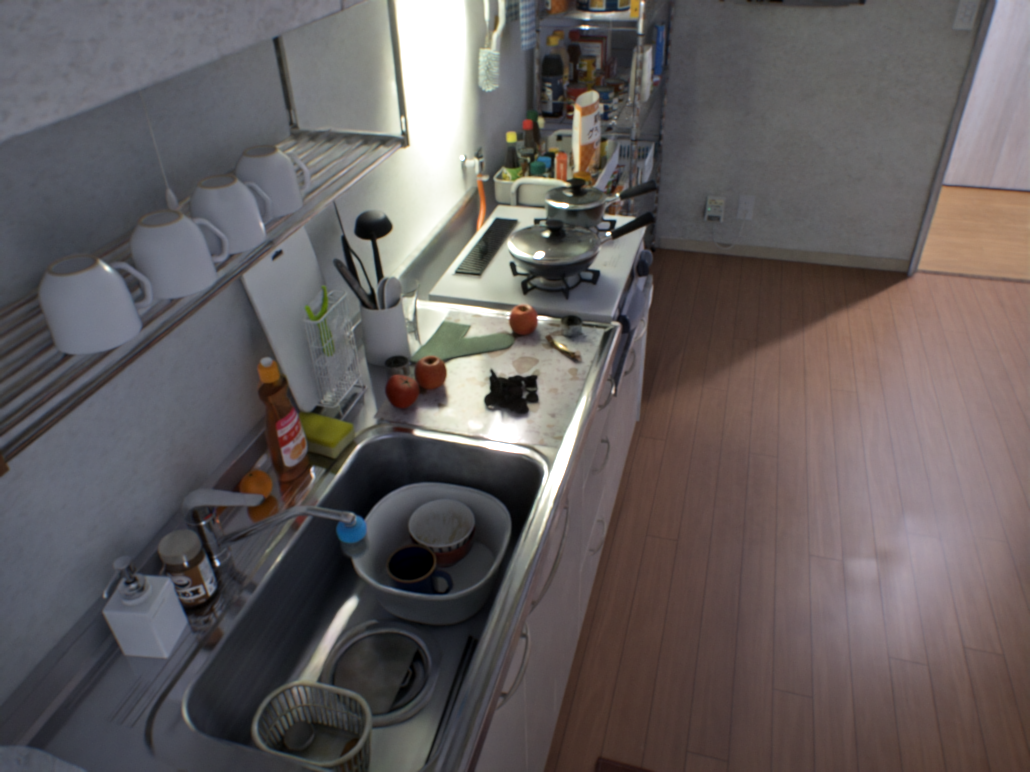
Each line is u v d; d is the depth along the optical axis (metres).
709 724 1.785
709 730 1.773
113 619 0.981
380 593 1.256
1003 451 2.549
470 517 1.375
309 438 1.344
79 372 0.723
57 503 0.960
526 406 1.451
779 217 3.630
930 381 2.882
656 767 1.705
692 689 1.859
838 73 3.229
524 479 1.373
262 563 1.157
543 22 2.776
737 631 1.992
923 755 1.714
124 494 1.071
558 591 1.465
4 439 0.875
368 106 1.595
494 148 2.436
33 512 0.927
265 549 1.177
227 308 1.235
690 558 2.198
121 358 0.733
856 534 2.260
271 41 1.248
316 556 1.262
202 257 0.834
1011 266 3.630
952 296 3.407
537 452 1.354
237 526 1.218
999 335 3.135
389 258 1.798
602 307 1.760
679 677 1.887
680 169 3.631
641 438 2.643
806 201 3.555
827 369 2.961
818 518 2.316
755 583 2.119
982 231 3.954
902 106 3.232
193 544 1.045
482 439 1.387
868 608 2.043
